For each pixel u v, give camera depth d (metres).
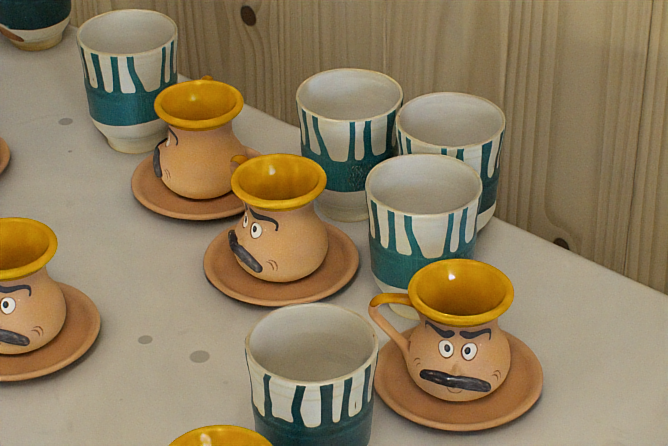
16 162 1.364
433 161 1.182
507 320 1.184
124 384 1.128
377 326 1.179
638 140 1.377
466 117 1.257
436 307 1.105
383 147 1.247
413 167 1.184
